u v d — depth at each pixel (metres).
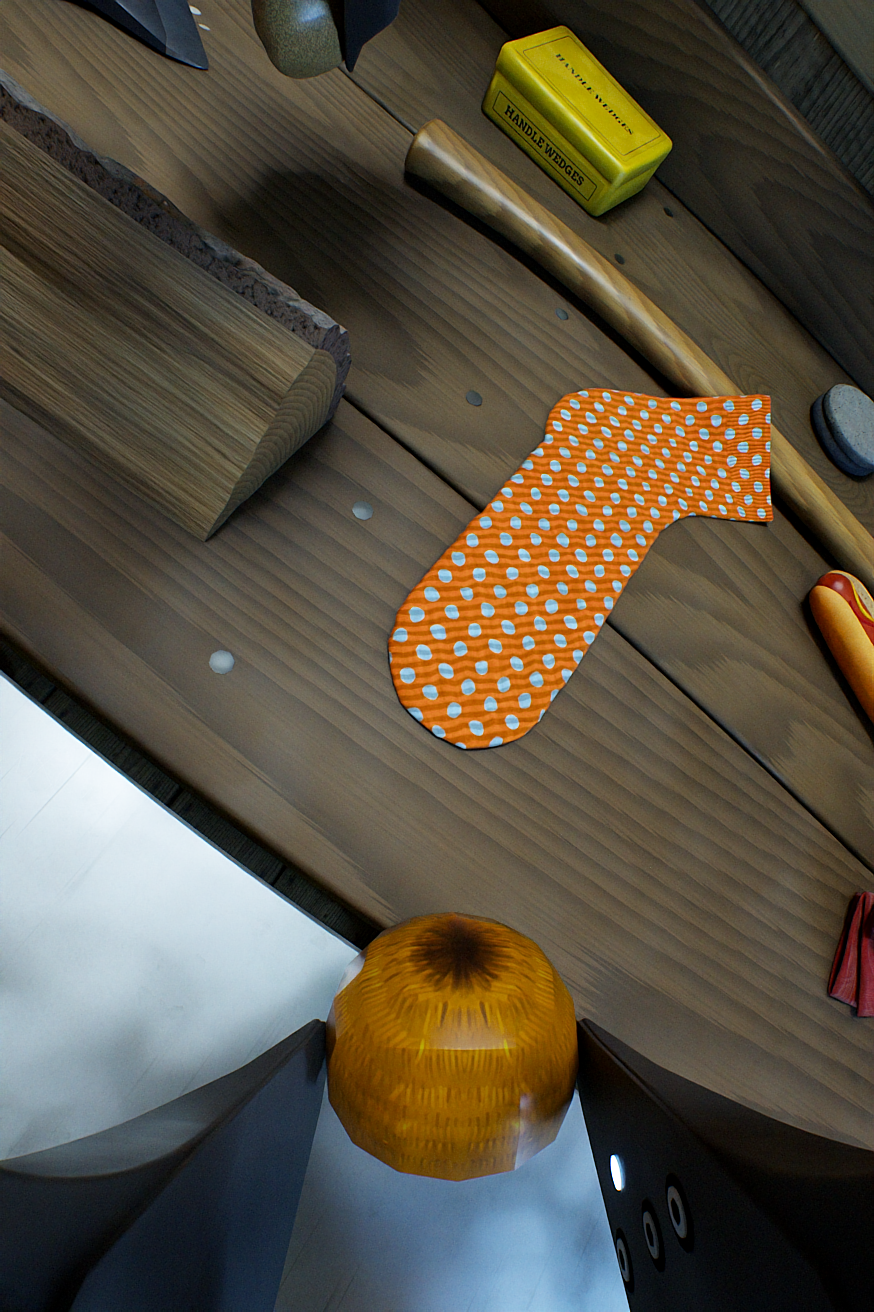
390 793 0.250
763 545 0.382
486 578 0.288
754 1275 0.054
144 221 0.183
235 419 0.214
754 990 0.294
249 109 0.315
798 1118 0.286
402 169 0.349
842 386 0.439
